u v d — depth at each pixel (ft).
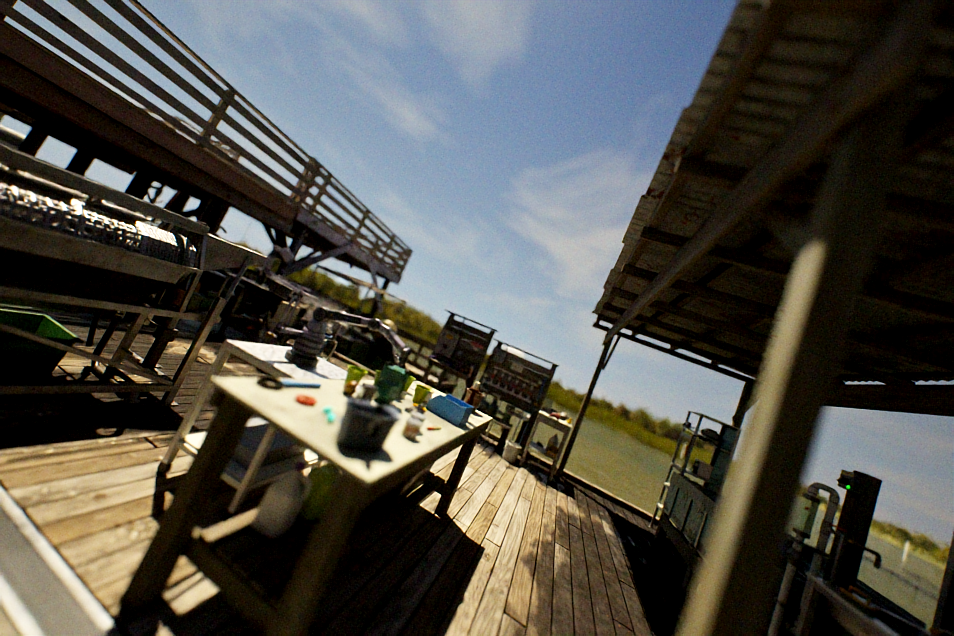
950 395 7.218
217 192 16.527
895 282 5.364
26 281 5.979
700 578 2.205
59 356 7.137
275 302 15.072
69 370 7.495
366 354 23.891
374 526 5.375
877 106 2.388
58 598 3.474
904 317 6.501
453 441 5.702
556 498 12.846
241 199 17.654
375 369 25.747
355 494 3.203
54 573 3.677
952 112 3.014
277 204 18.752
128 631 3.426
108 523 4.440
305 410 4.065
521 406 16.956
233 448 4.017
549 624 6.034
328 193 23.667
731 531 2.083
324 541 3.227
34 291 5.451
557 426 14.817
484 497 10.107
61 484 4.705
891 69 2.107
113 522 4.482
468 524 8.213
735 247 6.862
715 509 9.391
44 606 3.386
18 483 4.458
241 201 17.689
